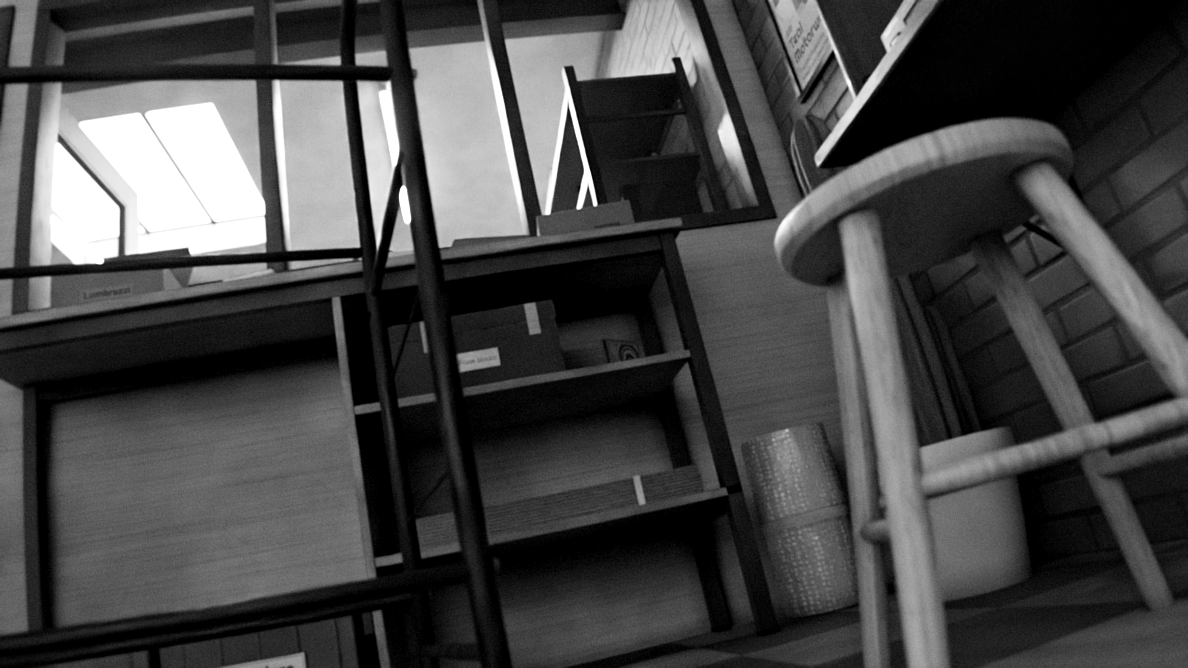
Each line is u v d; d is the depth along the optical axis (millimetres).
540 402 1737
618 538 1873
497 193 5469
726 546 1903
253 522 1763
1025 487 1526
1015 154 615
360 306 1759
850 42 1422
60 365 1678
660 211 2803
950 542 1275
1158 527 1199
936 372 1355
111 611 1646
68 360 1663
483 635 712
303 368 1904
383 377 1253
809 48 2075
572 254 1695
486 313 1655
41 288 1929
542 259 1681
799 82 2164
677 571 1865
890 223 705
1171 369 546
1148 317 561
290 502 1791
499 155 5011
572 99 2827
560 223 1778
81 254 5086
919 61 1064
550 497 1519
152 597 1671
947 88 1150
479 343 1634
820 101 2081
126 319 1506
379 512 1638
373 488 1608
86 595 1648
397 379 1589
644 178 2909
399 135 884
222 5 2335
